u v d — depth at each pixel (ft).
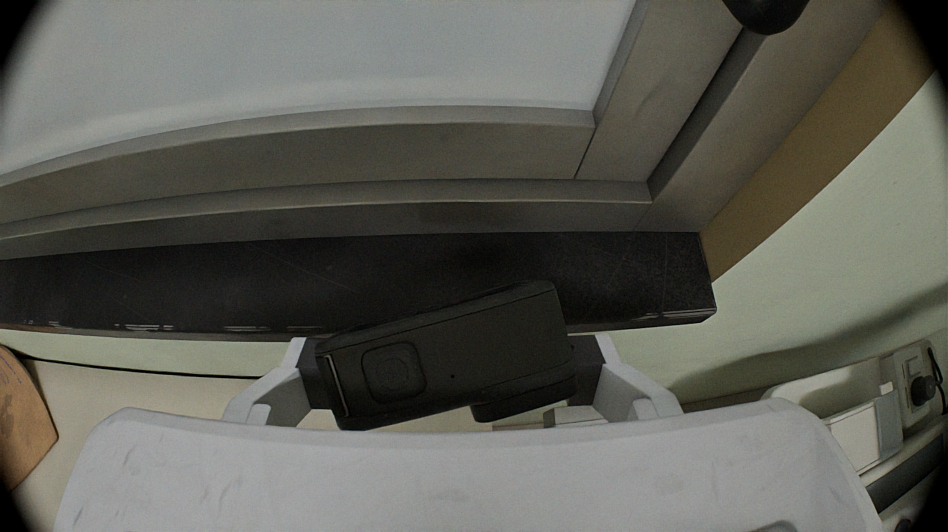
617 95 0.506
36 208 0.558
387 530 0.249
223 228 0.665
